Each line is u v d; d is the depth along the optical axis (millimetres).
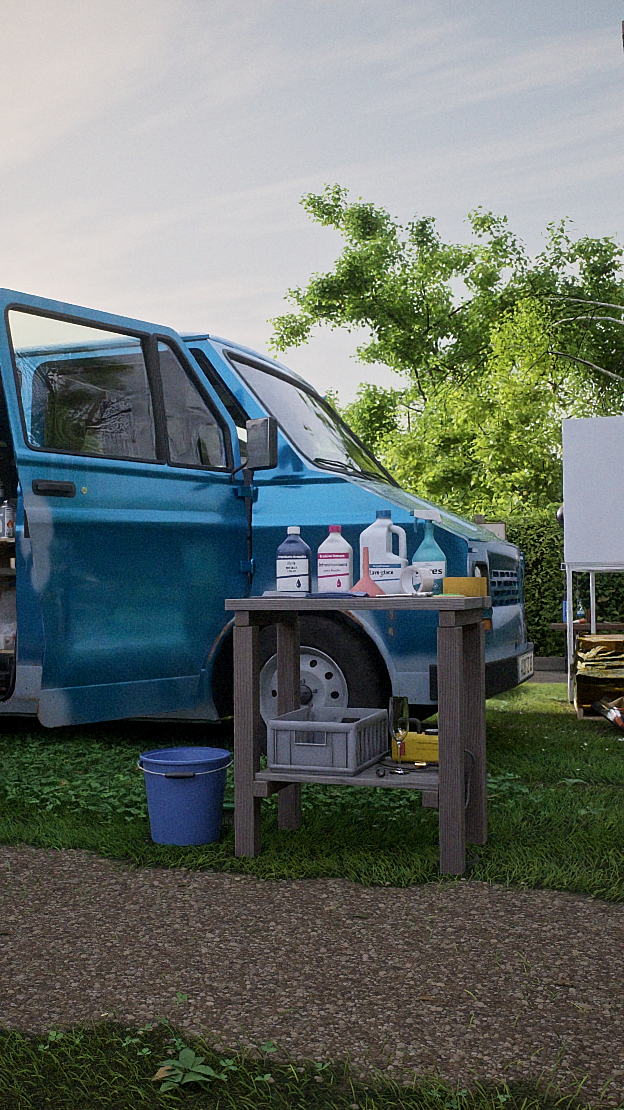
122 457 3889
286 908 2521
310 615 4405
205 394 4282
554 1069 1647
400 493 4776
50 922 2431
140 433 5939
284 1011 1889
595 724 5775
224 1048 1758
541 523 9774
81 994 1998
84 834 3187
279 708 3353
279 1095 1573
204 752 3365
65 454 3700
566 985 2021
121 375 5312
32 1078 1657
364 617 4210
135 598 3888
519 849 3059
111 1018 1885
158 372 4102
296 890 2669
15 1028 1846
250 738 3007
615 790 3924
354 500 4242
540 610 9824
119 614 3832
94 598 3748
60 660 3631
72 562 3682
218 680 4509
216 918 2449
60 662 3631
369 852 3000
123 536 3851
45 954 2218
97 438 8089
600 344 21938
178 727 5264
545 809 3604
